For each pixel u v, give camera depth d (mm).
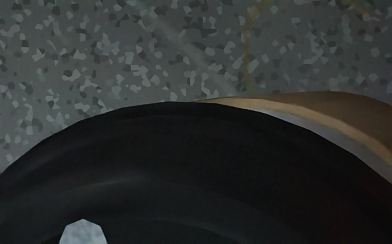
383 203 115
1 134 365
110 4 353
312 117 140
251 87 352
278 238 109
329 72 348
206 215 111
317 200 112
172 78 355
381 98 348
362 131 139
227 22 350
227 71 352
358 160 118
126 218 114
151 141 118
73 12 355
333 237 109
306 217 109
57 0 355
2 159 366
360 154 130
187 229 114
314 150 117
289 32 348
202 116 121
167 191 112
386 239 113
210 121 119
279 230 109
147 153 115
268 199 110
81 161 118
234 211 110
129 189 113
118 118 124
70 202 115
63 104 361
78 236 58
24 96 362
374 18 344
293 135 118
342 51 347
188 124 119
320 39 347
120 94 358
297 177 114
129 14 353
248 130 117
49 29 357
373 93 348
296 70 349
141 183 112
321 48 347
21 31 358
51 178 117
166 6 351
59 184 116
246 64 351
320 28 346
